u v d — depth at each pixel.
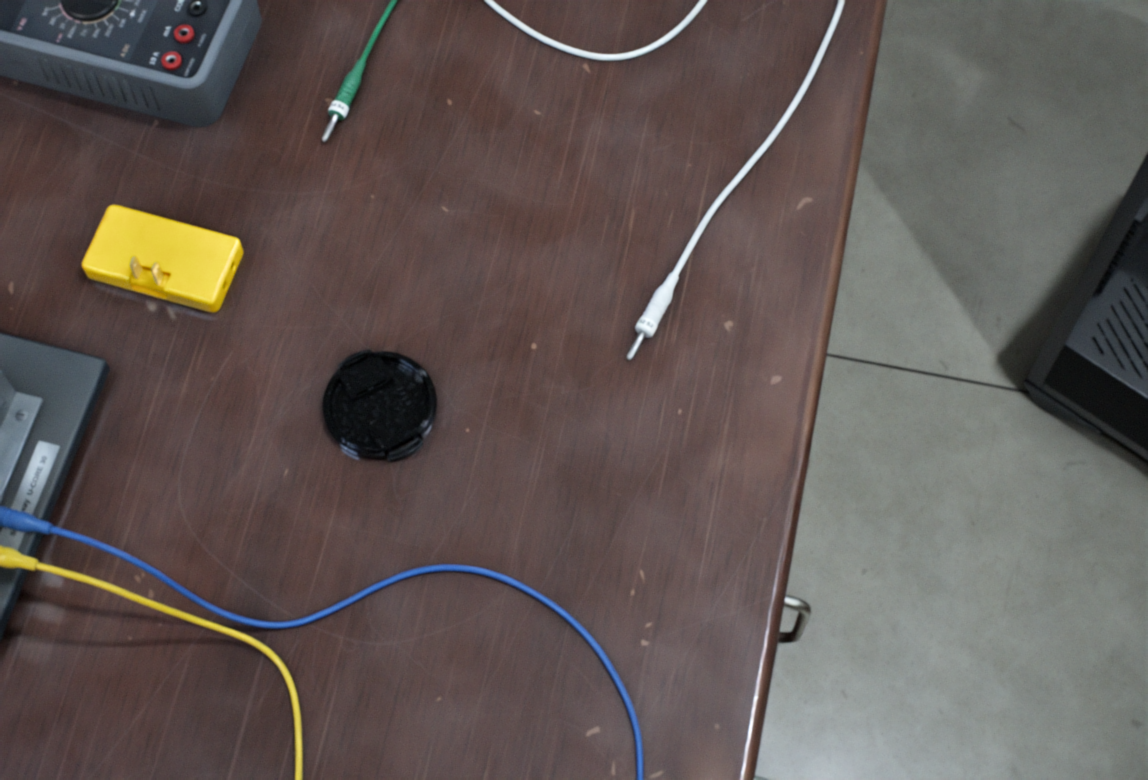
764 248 1.031
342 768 0.915
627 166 1.055
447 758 0.916
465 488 0.975
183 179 1.057
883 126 2.097
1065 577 1.872
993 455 1.929
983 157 2.078
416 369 0.996
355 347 1.011
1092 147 2.080
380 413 0.992
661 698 0.926
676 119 1.067
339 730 0.923
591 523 0.966
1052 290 2.007
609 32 1.093
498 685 0.931
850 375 1.970
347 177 1.055
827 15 1.095
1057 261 2.021
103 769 0.918
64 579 0.959
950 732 1.810
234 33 1.061
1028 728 1.810
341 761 0.917
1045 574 1.874
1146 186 1.550
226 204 1.050
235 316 1.020
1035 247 2.029
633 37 1.091
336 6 1.105
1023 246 2.030
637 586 0.951
